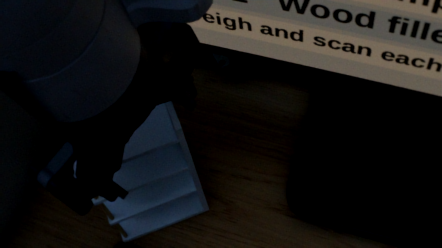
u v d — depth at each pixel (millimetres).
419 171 569
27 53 244
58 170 368
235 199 589
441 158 573
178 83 416
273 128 621
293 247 561
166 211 584
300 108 629
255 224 575
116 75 296
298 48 484
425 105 554
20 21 226
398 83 480
